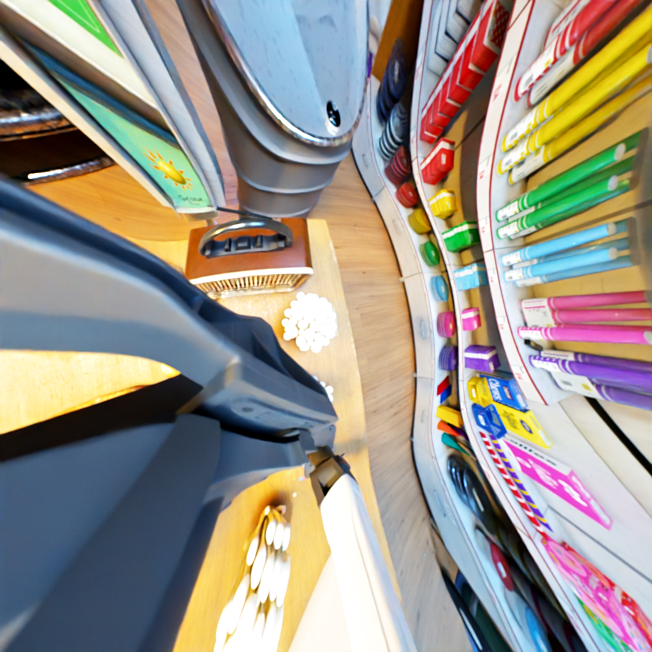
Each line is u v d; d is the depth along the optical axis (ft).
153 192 1.614
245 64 1.336
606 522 3.324
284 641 1.057
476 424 3.577
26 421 0.759
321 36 1.747
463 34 3.508
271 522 0.896
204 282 0.659
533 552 3.566
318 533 1.148
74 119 1.308
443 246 3.524
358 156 5.010
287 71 1.575
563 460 3.448
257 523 0.993
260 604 0.833
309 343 1.057
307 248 0.820
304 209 3.434
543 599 4.492
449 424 4.616
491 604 4.548
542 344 2.898
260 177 2.086
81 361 0.787
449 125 3.829
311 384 0.259
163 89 1.151
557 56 2.539
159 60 1.093
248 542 0.924
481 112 3.484
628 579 3.628
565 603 3.549
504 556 4.669
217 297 1.021
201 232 0.639
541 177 2.953
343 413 1.304
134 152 1.329
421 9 4.180
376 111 4.460
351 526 0.599
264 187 2.297
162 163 1.361
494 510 4.693
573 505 3.421
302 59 1.648
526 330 2.602
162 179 1.455
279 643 1.048
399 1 4.018
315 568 1.130
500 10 3.046
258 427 0.181
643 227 2.588
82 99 1.188
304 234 0.816
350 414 1.324
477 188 2.749
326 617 1.071
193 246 0.625
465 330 3.459
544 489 3.797
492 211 2.661
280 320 1.202
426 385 4.712
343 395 1.314
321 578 1.133
